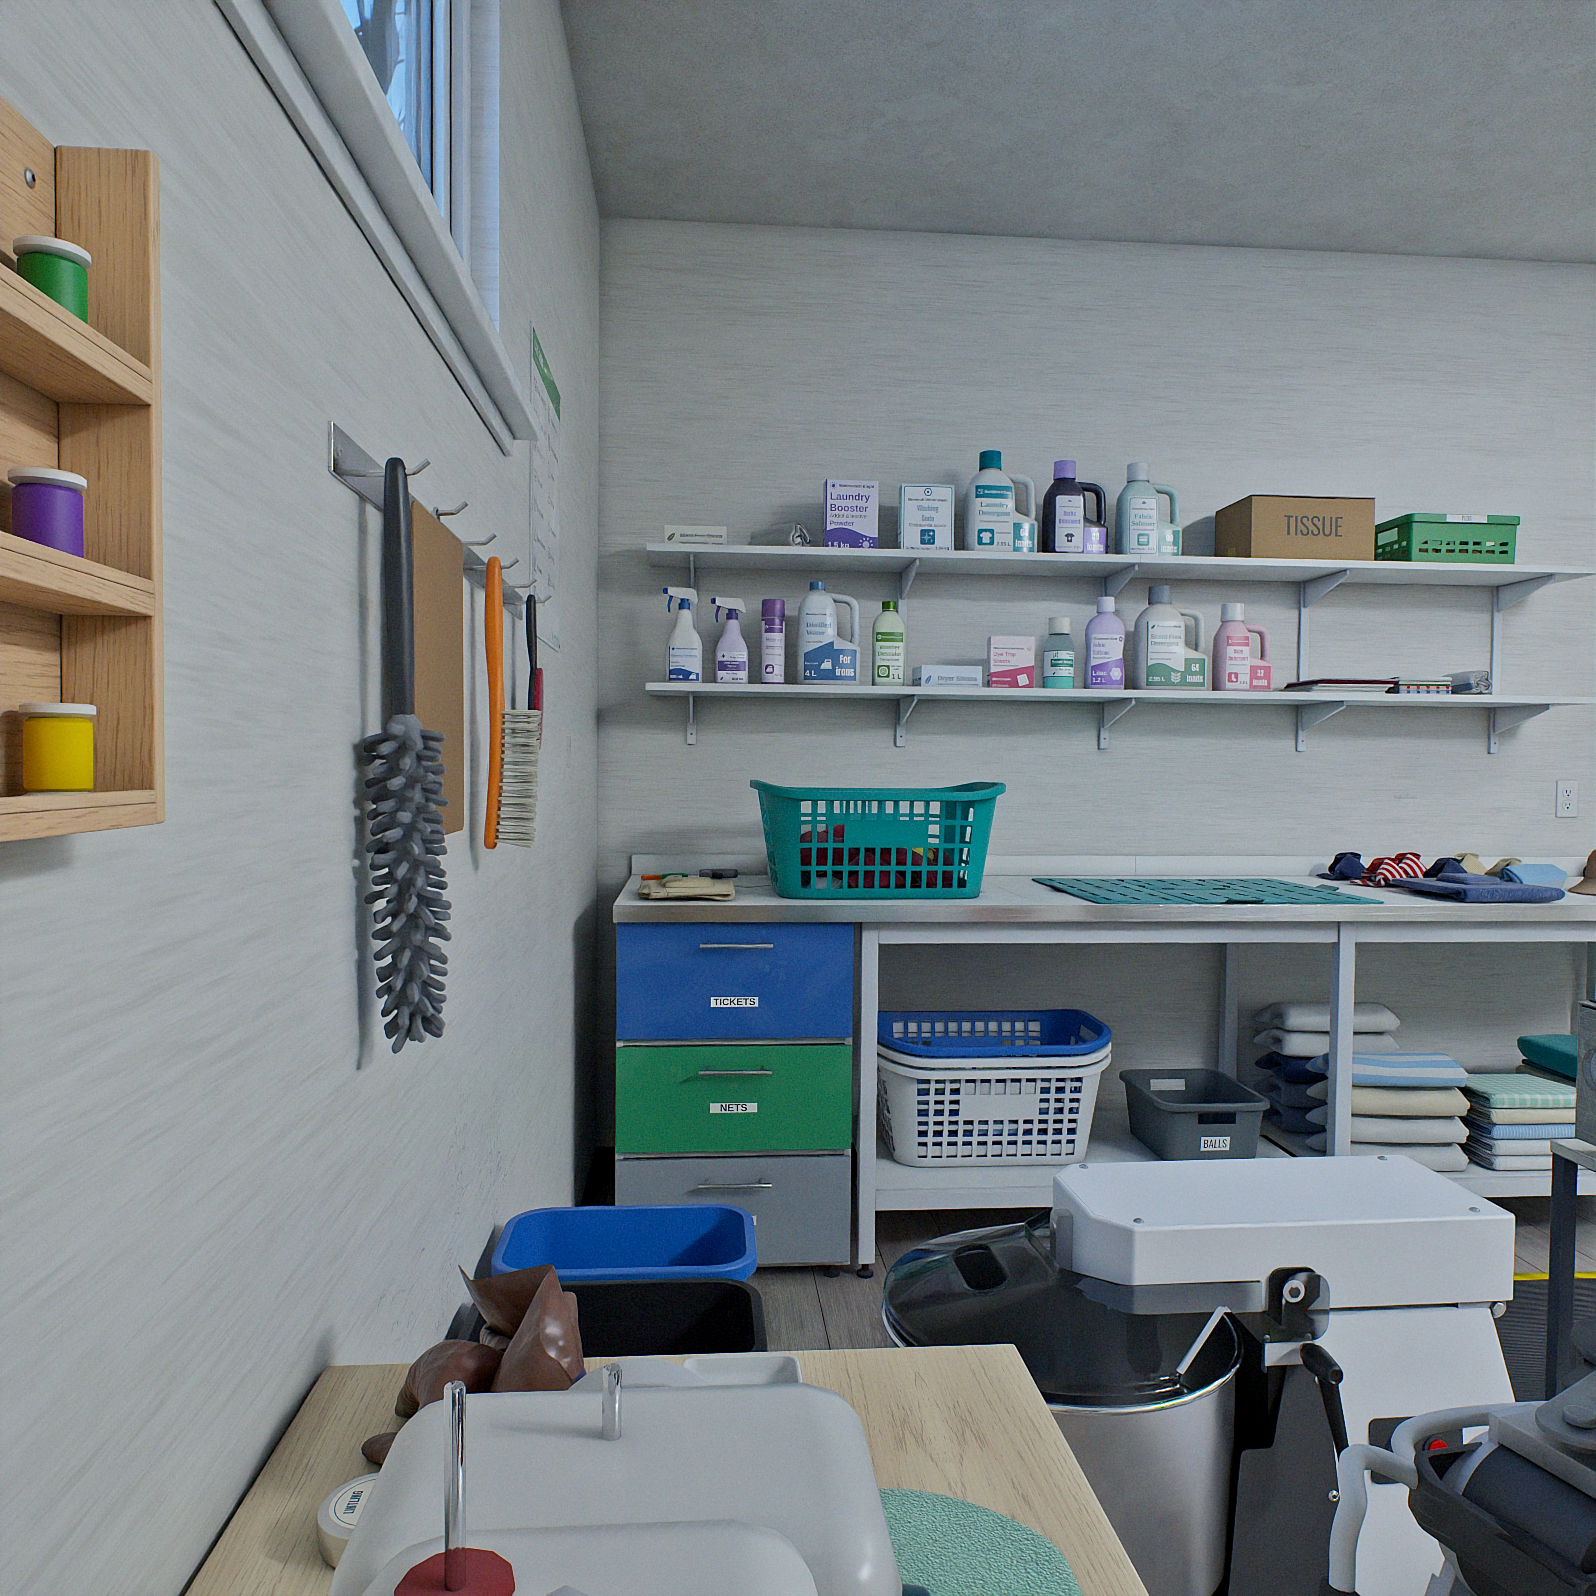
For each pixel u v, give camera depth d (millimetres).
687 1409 390
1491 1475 385
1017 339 3521
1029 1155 3129
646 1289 1537
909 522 3333
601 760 3462
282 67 812
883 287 3483
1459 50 2580
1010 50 2595
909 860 2886
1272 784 3634
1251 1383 1485
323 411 942
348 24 834
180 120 682
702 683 3201
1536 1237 3145
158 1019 662
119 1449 621
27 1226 534
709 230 3435
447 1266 1431
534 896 2161
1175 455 3573
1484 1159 3103
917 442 3507
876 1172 2999
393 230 1104
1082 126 2901
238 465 771
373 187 1028
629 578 3451
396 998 1042
